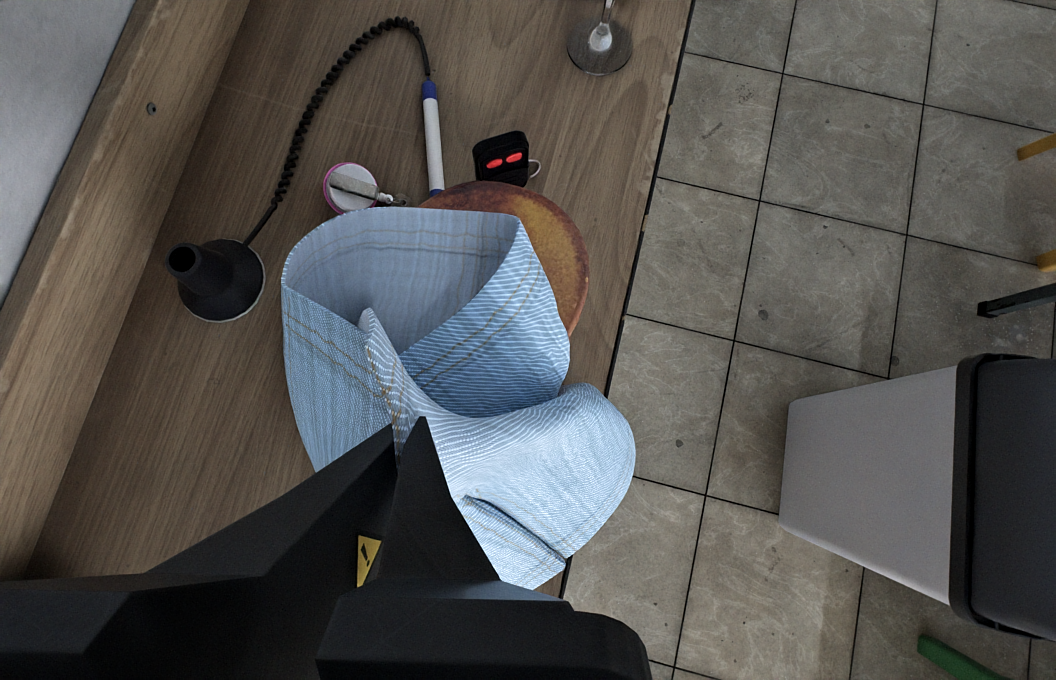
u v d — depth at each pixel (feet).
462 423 0.460
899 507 2.888
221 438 1.156
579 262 0.758
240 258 1.192
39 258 0.991
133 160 1.120
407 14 1.343
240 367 1.184
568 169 1.264
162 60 1.131
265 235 1.239
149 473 1.144
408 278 0.772
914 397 2.923
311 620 0.269
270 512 0.275
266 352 1.190
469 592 0.175
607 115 1.289
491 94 1.301
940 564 2.557
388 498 0.359
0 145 0.913
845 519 3.326
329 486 0.300
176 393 1.174
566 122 1.287
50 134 0.993
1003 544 2.277
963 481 2.478
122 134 1.078
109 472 1.145
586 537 0.961
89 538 1.121
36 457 1.066
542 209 0.788
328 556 0.282
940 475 2.651
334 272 0.806
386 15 1.343
